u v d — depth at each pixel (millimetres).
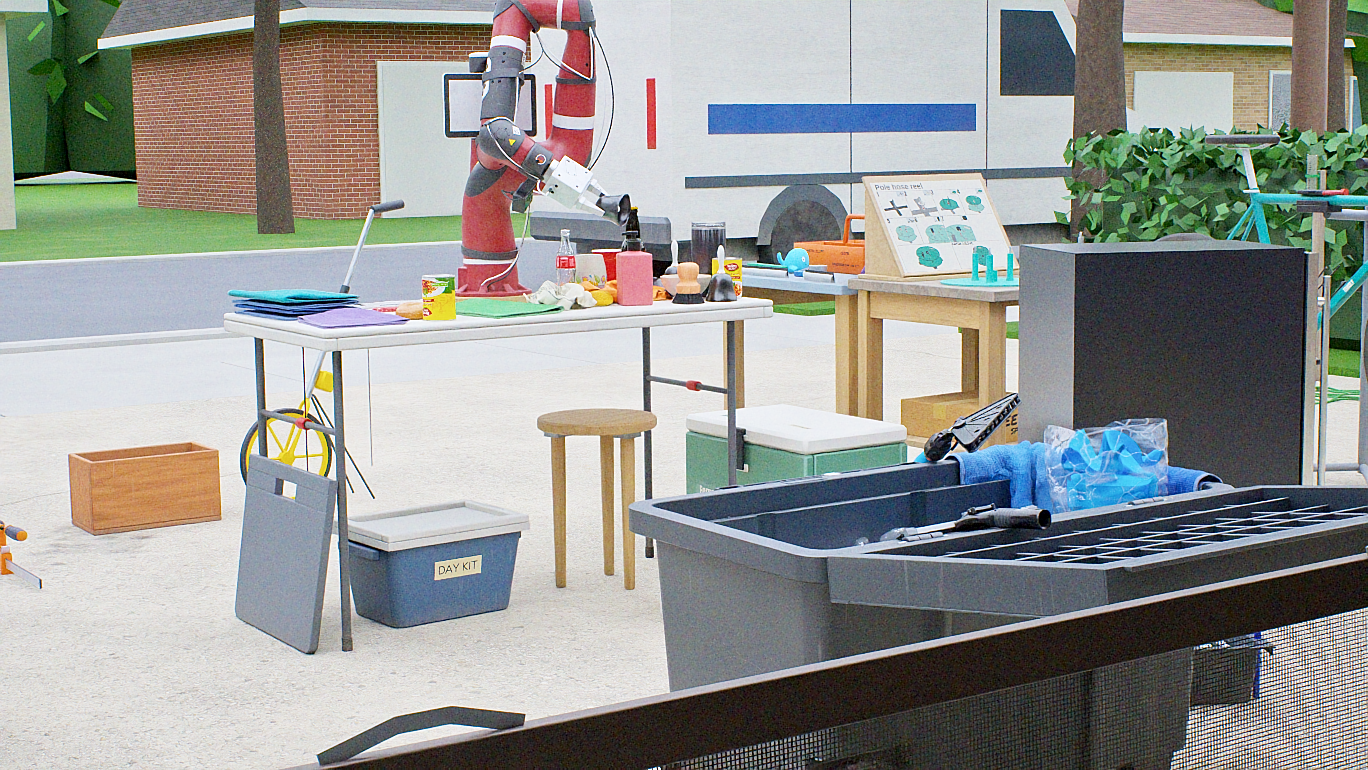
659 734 561
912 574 2778
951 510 3787
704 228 5089
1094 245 4863
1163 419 4653
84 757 3765
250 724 3968
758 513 3548
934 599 2743
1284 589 708
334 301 4723
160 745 3835
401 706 4082
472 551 4802
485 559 4831
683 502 3456
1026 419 4930
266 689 4219
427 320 4562
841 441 5191
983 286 5332
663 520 3301
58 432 7995
